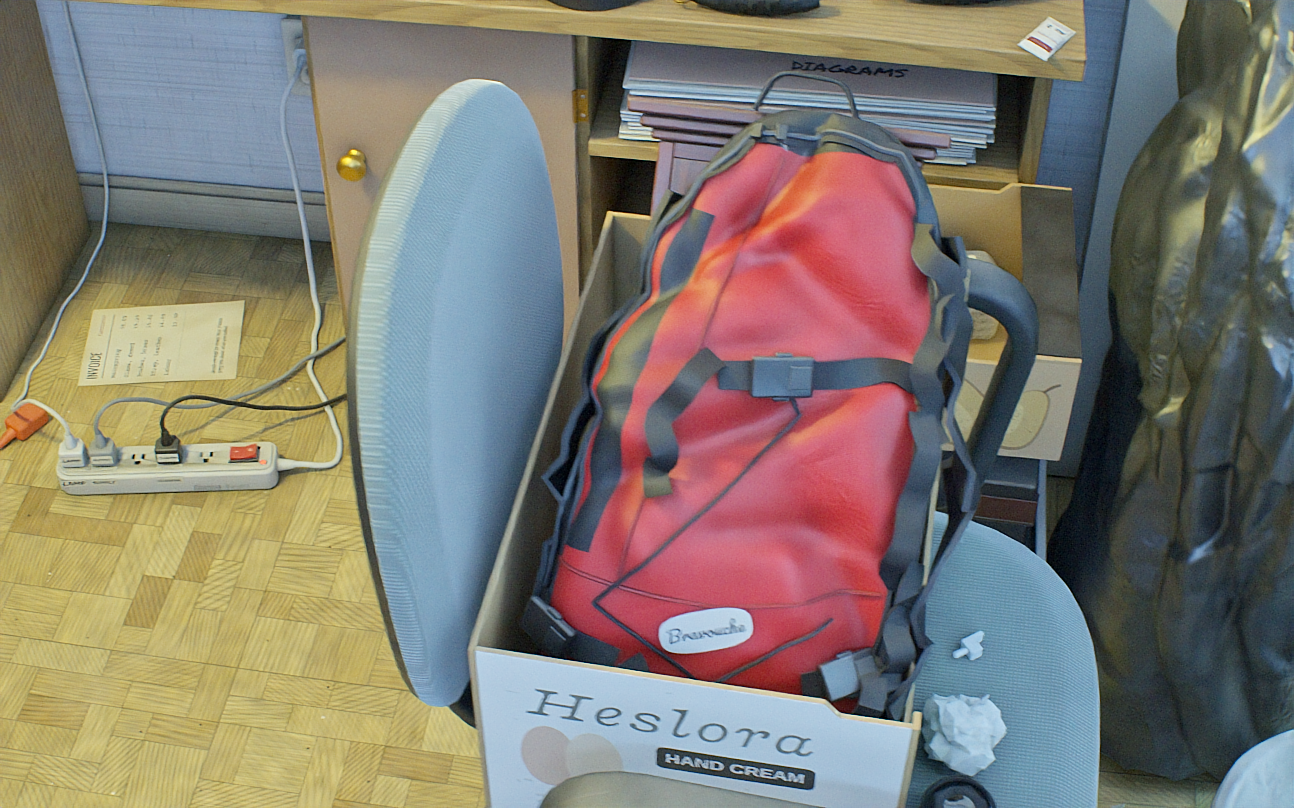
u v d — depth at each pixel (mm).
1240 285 1576
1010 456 1854
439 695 1255
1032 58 1738
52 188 2499
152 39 2437
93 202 2648
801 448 1222
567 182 1995
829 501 1231
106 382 2438
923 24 1766
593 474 1235
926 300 1233
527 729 1239
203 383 2438
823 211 1216
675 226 1233
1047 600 1561
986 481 1832
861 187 1217
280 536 2253
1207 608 1768
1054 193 1869
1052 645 1525
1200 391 1633
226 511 2281
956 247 1220
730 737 1201
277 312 2534
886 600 1242
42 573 2210
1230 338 1593
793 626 1236
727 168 1229
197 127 2533
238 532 2257
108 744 2037
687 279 1237
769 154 1231
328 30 1900
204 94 2491
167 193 2616
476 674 1206
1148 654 1860
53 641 2138
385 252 1140
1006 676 1503
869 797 1220
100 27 2435
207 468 2283
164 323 2519
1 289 2376
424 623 1186
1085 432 2271
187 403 2412
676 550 1215
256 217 2624
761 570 1223
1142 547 1795
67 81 2507
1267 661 1774
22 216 2415
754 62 1908
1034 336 1533
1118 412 1861
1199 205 1663
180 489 2296
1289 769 1736
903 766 1189
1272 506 1633
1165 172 1692
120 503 2290
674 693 1179
